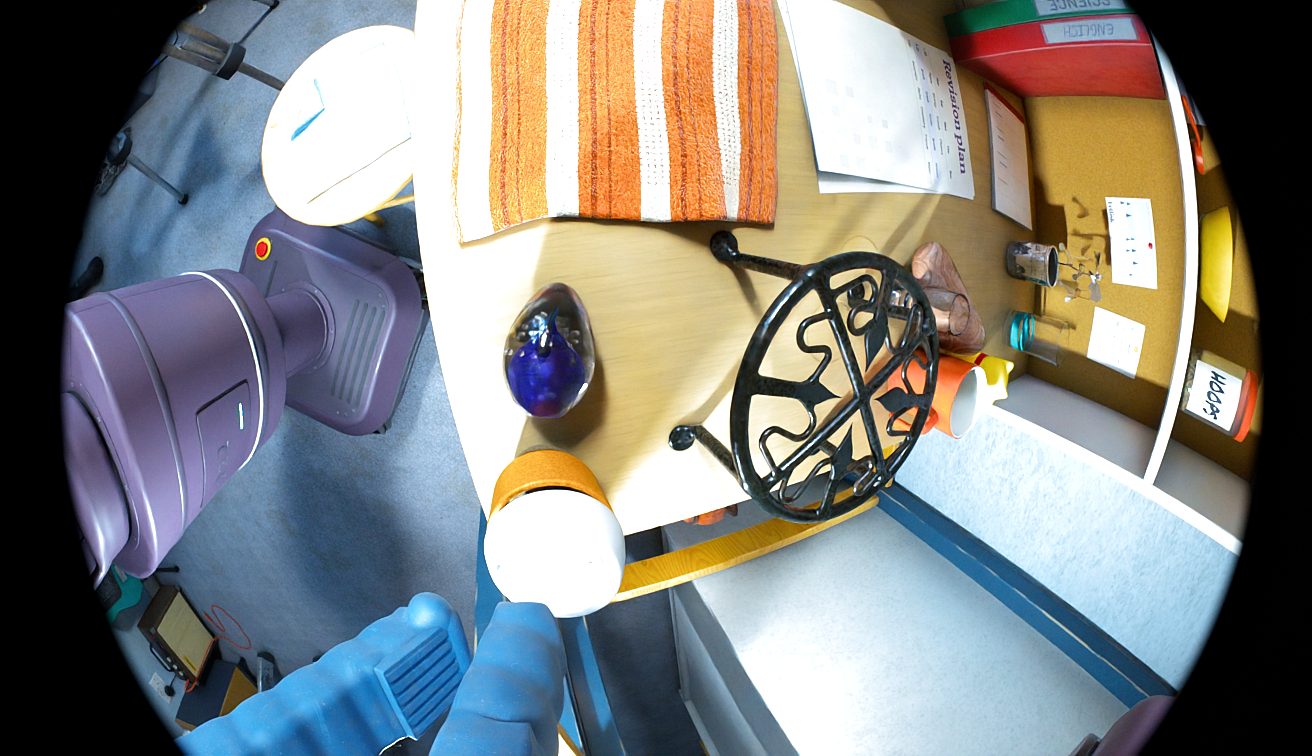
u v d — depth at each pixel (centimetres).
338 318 66.4
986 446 75.3
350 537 98.1
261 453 81.2
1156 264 25.7
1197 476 17.1
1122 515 38.6
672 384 34.6
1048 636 47.4
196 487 21.1
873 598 81.9
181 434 18.7
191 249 55.6
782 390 25.1
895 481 108.0
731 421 25.1
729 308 34.2
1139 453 27.3
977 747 37.2
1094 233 36.7
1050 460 57.7
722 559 92.8
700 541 111.9
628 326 31.9
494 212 25.7
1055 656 45.6
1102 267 36.9
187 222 52.1
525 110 24.0
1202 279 13.7
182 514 18.3
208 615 78.3
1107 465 29.2
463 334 28.1
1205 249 11.9
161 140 34.8
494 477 32.0
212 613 79.3
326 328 64.5
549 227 27.8
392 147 41.0
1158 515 29.6
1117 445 30.8
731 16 25.6
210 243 58.8
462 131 22.8
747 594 91.1
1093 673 32.2
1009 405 47.8
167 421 16.6
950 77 34.1
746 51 27.0
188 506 19.6
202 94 38.7
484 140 23.8
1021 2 18.5
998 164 40.2
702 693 135.3
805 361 38.3
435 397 97.1
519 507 21.9
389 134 40.2
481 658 9.1
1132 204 27.1
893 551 94.9
